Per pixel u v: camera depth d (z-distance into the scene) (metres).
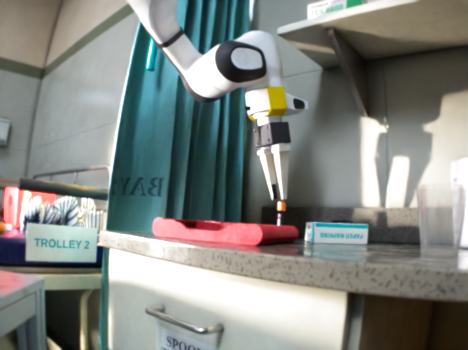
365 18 0.672
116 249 0.607
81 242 0.880
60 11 2.718
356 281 0.328
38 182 0.783
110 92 1.741
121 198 0.864
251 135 1.099
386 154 0.817
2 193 2.414
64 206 0.943
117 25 1.827
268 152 0.791
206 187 0.937
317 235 0.699
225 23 0.983
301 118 0.988
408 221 0.748
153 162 0.835
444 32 0.660
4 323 0.371
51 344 1.374
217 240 0.562
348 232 0.698
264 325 0.405
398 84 0.810
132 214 0.830
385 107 0.829
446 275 0.271
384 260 0.353
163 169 0.820
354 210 0.839
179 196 0.837
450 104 0.719
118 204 0.866
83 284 0.887
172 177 0.860
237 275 0.440
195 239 0.580
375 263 0.322
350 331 0.352
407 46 0.758
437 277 0.277
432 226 0.709
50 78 2.492
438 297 0.273
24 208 0.945
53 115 2.295
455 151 0.704
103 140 1.717
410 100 0.787
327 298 0.359
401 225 0.757
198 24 0.900
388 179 0.807
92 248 0.904
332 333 0.348
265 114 0.746
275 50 0.744
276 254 0.399
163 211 0.801
